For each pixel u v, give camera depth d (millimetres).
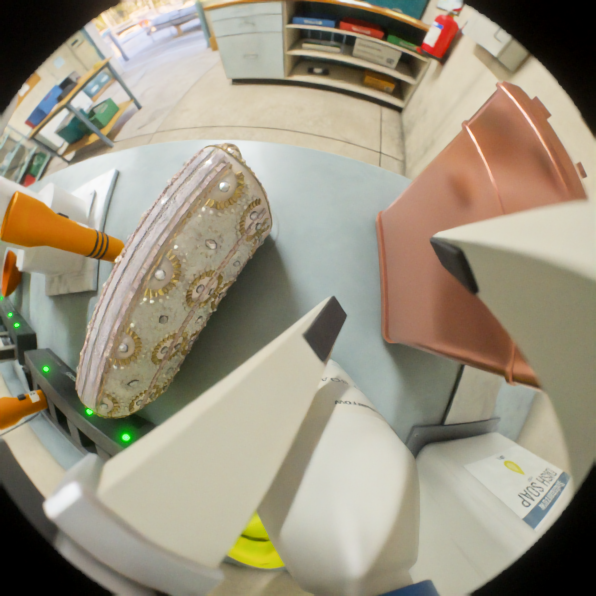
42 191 109
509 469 75
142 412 186
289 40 672
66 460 139
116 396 92
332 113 1135
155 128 1133
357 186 195
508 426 186
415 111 887
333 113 1136
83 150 1137
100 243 149
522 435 176
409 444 180
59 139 1001
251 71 968
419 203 111
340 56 758
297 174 195
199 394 188
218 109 1136
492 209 54
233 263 141
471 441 155
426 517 96
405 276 141
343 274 192
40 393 117
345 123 1132
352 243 193
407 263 137
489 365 60
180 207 86
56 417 121
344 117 1135
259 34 569
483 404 182
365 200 195
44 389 122
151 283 89
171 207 84
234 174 92
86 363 81
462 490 84
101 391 84
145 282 86
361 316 191
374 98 1103
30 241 63
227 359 189
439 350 99
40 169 997
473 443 149
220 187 90
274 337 190
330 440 58
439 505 94
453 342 87
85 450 121
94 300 190
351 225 194
